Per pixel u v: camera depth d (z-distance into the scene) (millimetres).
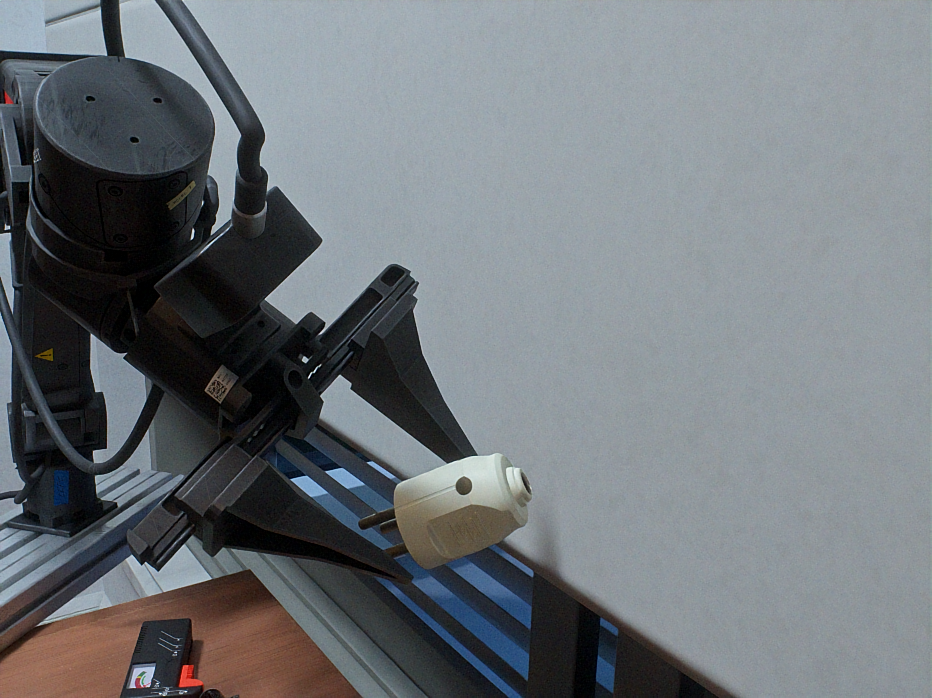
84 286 354
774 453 348
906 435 302
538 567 488
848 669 333
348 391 657
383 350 378
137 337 361
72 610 1701
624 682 606
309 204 672
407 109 540
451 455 393
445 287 530
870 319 307
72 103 318
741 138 342
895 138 292
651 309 393
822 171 315
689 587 395
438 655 1042
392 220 572
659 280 387
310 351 391
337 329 402
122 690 638
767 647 363
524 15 438
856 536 323
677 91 366
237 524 372
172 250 357
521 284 468
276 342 363
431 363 554
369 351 387
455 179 507
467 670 1009
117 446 1567
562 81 422
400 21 534
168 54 904
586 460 443
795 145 323
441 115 510
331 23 606
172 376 362
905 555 308
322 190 650
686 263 373
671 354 387
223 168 814
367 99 579
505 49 454
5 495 870
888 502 311
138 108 327
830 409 325
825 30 308
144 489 930
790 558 348
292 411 376
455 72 493
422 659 1076
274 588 1335
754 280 346
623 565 430
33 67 526
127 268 348
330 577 1278
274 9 680
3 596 723
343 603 1251
